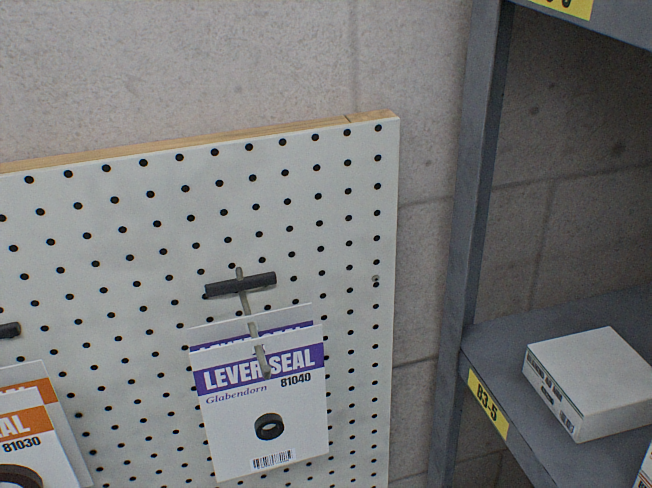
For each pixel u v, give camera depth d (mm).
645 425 493
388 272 543
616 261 666
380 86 474
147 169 428
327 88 463
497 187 562
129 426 552
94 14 390
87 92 414
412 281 594
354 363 593
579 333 538
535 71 508
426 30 461
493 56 421
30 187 411
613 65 527
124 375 519
